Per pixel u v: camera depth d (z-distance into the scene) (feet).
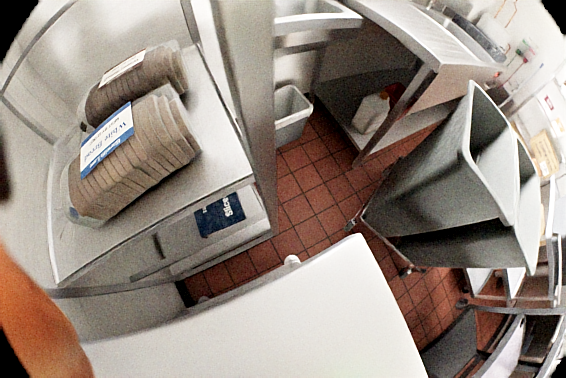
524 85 2.462
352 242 0.709
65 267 0.688
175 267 2.712
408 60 4.351
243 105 0.356
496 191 1.241
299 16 1.369
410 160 2.524
